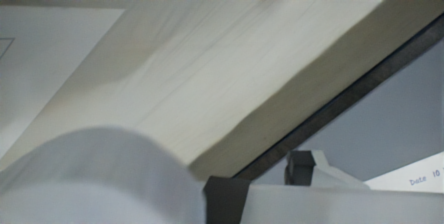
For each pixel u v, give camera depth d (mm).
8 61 170
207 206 144
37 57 180
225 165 928
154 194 56
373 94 461
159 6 207
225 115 504
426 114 442
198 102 389
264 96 550
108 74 235
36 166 59
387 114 458
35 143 252
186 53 276
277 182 520
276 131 973
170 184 61
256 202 160
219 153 728
